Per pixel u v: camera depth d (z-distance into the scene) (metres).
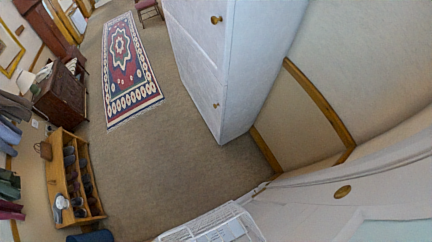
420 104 0.151
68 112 1.147
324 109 0.538
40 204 0.566
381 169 0.194
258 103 0.948
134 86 1.672
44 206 0.599
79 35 2.216
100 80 1.753
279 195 0.641
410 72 0.157
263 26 0.390
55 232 0.566
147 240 1.028
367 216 0.146
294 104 0.721
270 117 1.003
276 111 0.905
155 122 1.484
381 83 0.265
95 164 1.288
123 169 1.285
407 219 0.065
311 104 0.609
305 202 0.380
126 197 1.179
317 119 0.611
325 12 0.322
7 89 0.443
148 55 1.903
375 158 0.227
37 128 0.824
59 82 0.995
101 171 1.263
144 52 1.930
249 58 0.505
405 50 0.147
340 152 0.538
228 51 0.429
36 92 0.771
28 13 0.505
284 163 1.091
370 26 0.214
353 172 0.286
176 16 0.684
